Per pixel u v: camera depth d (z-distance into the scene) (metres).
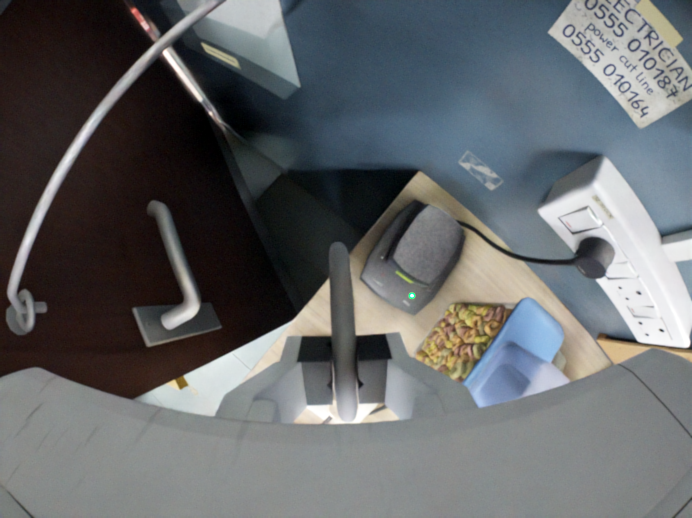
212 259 0.516
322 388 0.081
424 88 0.274
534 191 0.278
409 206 0.387
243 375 1.234
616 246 0.171
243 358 1.243
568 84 0.143
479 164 0.320
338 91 0.398
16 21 0.083
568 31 0.106
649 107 0.095
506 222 0.377
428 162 0.406
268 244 1.137
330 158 0.702
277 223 1.312
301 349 0.084
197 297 0.275
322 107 0.482
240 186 1.146
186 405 1.218
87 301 0.178
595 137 0.158
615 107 0.122
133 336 0.219
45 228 0.151
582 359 0.393
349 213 1.093
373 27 0.234
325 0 0.230
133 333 0.221
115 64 0.356
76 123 0.223
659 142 0.105
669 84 0.068
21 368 0.087
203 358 0.321
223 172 0.955
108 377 0.163
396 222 0.384
